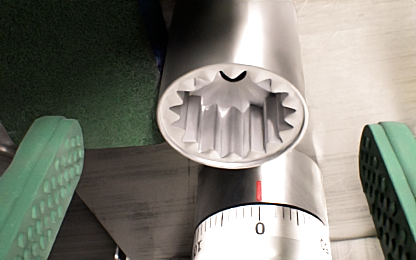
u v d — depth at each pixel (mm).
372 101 216
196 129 170
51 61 166
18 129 191
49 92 176
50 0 149
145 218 290
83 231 349
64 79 171
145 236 304
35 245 103
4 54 164
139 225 296
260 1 163
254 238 202
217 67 144
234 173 227
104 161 254
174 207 280
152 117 183
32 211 102
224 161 173
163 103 155
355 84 210
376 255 283
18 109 183
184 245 310
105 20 153
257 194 215
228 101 182
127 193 273
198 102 179
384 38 192
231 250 203
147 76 169
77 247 341
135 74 168
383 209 113
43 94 177
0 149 322
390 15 184
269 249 200
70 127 128
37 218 106
